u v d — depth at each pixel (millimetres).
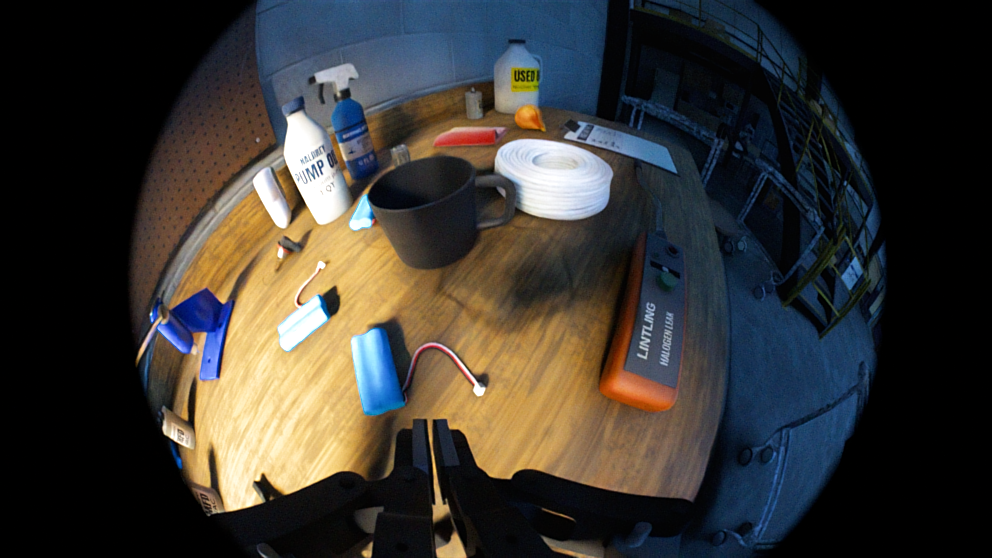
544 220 301
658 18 1681
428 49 458
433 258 234
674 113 1205
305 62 213
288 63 178
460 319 215
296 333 180
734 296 1268
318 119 341
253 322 199
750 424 697
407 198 268
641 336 161
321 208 290
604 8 1158
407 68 454
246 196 250
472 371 185
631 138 549
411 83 500
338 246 281
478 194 340
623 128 629
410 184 259
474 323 213
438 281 242
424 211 184
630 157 454
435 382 179
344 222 314
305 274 251
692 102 4088
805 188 2772
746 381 874
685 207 341
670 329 163
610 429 152
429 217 191
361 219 287
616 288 235
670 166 446
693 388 163
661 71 3777
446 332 207
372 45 320
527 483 54
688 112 4295
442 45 483
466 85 640
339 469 121
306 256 272
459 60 577
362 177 401
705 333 196
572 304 224
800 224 1006
